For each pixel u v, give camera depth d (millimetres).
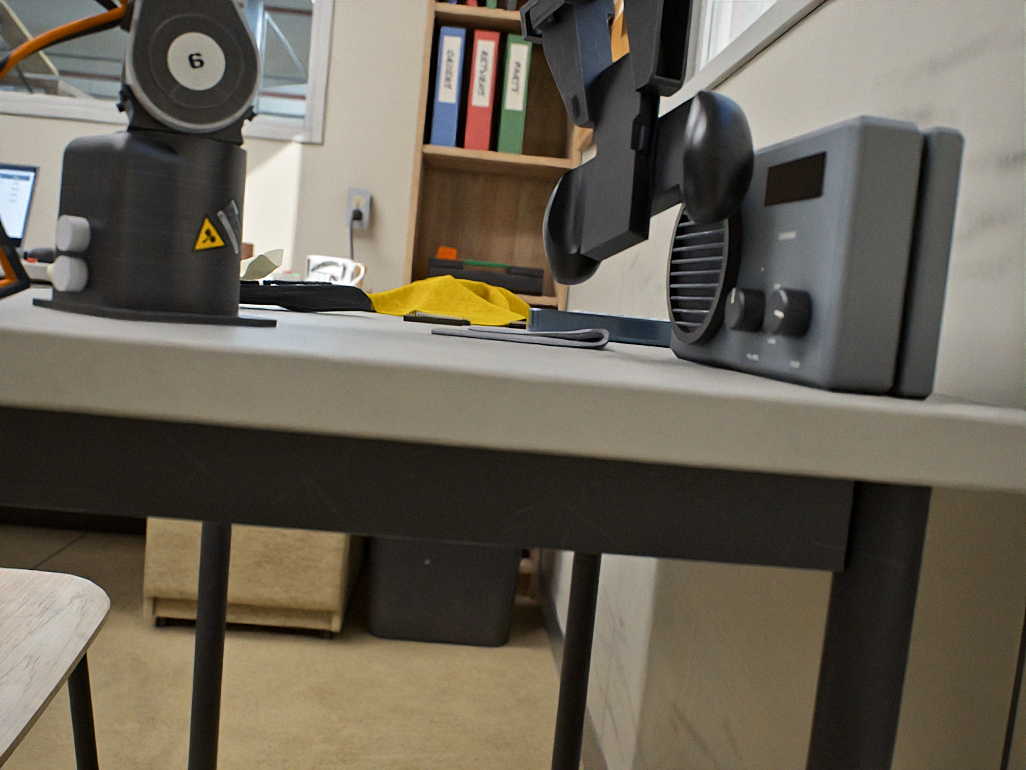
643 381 364
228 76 447
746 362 486
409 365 349
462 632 2086
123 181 431
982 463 368
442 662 1984
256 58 453
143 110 448
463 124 2619
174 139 452
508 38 2345
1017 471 369
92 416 391
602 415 355
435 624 2079
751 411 359
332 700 1747
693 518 413
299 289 768
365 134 2622
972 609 506
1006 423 367
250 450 397
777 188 464
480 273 2440
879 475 365
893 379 414
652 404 356
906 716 564
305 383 347
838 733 425
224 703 1687
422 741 1622
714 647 950
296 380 346
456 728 1684
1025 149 494
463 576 2067
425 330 654
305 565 1977
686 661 1045
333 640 2045
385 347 417
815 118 803
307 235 2638
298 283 789
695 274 549
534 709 1797
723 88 1106
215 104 446
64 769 1406
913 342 411
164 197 448
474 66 2345
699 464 361
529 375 353
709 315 520
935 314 410
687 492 412
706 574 1001
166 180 448
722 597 940
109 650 1864
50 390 341
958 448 366
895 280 405
